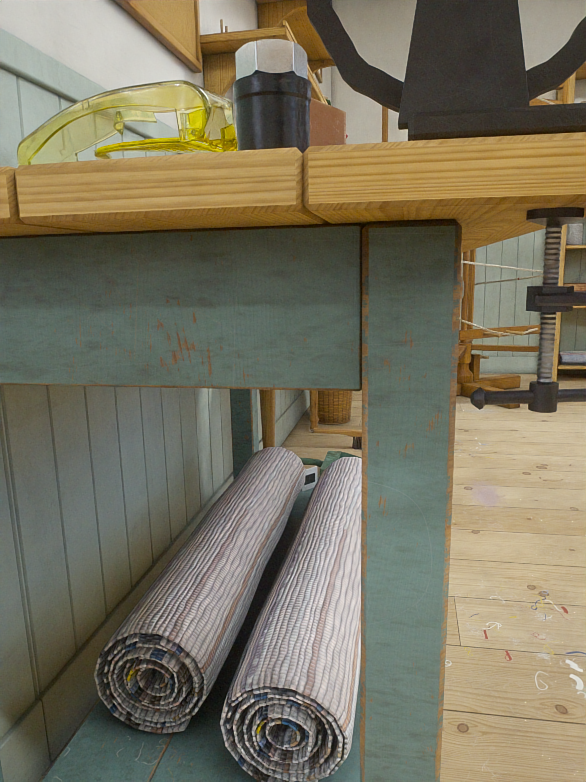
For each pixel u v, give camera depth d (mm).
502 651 1056
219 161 266
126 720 649
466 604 1208
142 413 1121
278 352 362
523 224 372
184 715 643
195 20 1306
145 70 1100
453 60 262
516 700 933
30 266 381
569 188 242
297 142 501
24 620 781
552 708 914
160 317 372
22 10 745
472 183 248
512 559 1390
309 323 355
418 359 337
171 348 374
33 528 794
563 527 1553
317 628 633
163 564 1209
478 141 246
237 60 505
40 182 284
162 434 1215
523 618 1154
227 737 578
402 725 387
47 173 283
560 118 239
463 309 3122
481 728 878
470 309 3530
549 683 970
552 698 935
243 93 493
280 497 1062
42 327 389
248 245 352
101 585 977
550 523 1579
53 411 836
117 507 1029
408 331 335
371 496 359
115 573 1025
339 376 358
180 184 272
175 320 370
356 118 3676
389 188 255
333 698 553
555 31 3375
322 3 285
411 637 373
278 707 557
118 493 1032
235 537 862
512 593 1244
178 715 639
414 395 341
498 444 2294
